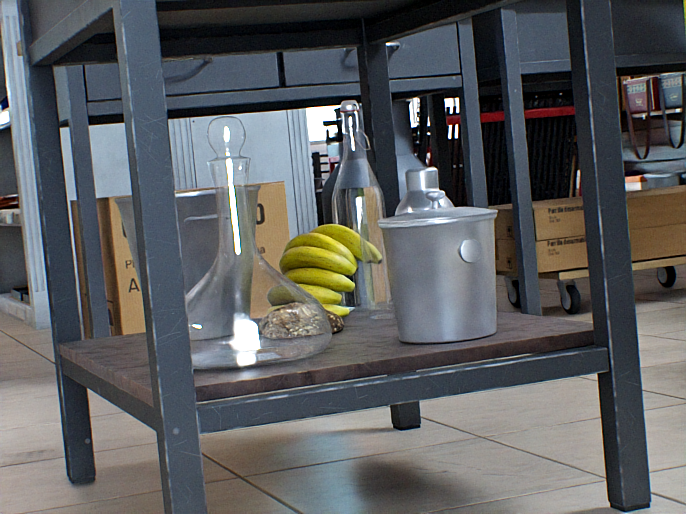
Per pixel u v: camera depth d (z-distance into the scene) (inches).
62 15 76.46
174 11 76.42
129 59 60.74
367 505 75.83
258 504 78.47
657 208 154.41
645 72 174.83
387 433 95.64
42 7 82.32
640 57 152.50
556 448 85.76
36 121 87.46
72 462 88.66
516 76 147.46
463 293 70.25
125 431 106.24
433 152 166.60
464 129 146.85
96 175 197.19
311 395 64.01
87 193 133.42
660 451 82.23
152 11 61.02
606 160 68.51
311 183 207.51
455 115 257.21
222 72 137.51
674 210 155.17
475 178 146.61
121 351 80.34
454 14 81.51
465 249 68.96
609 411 69.55
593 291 69.75
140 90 60.93
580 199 161.49
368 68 94.58
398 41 143.49
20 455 100.41
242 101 138.40
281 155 206.00
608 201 68.59
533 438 89.40
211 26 90.00
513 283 164.98
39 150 87.56
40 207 88.28
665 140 326.15
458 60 145.72
